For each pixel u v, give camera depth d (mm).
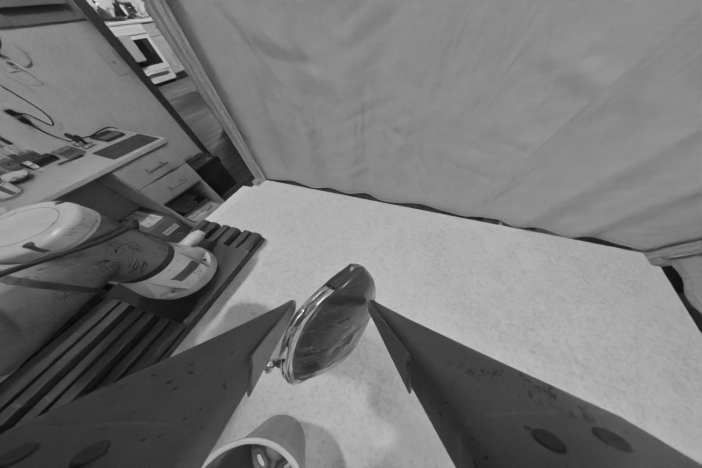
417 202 514
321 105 344
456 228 467
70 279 190
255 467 240
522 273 394
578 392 281
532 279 386
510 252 424
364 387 288
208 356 65
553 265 404
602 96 227
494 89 257
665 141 245
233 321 346
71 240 184
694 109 217
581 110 243
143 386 50
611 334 326
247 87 351
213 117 2831
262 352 76
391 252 428
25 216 187
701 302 344
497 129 295
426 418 267
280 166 533
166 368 58
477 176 377
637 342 318
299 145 430
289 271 404
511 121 279
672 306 351
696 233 352
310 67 294
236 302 366
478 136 315
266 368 113
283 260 420
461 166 373
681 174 278
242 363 64
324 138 408
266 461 243
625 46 191
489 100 269
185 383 52
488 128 299
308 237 456
